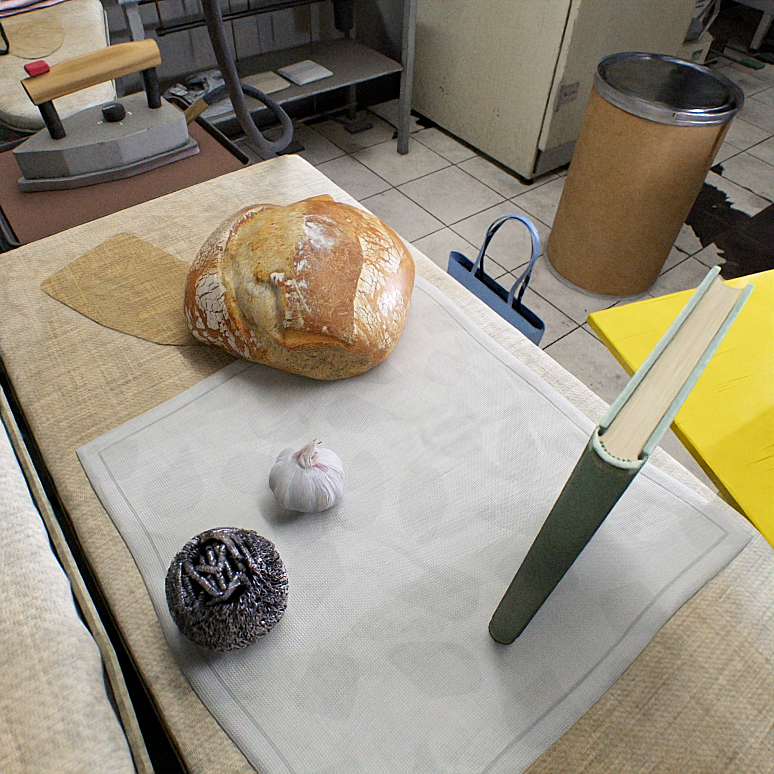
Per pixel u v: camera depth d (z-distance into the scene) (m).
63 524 1.164
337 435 0.443
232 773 0.300
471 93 2.369
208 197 0.644
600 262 1.852
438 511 0.405
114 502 0.398
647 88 1.534
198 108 0.723
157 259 0.570
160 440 0.433
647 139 1.525
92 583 1.117
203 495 0.405
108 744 0.166
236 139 2.335
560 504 0.226
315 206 0.466
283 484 0.375
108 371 0.476
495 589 0.370
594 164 1.676
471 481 0.421
